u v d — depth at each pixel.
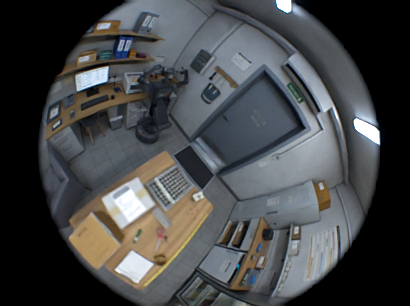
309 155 1.153
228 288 0.508
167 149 1.989
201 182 2.122
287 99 1.108
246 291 0.447
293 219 1.098
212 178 2.351
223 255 1.128
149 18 0.336
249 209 1.872
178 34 0.955
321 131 0.890
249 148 1.946
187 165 2.110
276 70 0.934
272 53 0.819
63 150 0.406
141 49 0.844
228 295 0.351
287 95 1.019
